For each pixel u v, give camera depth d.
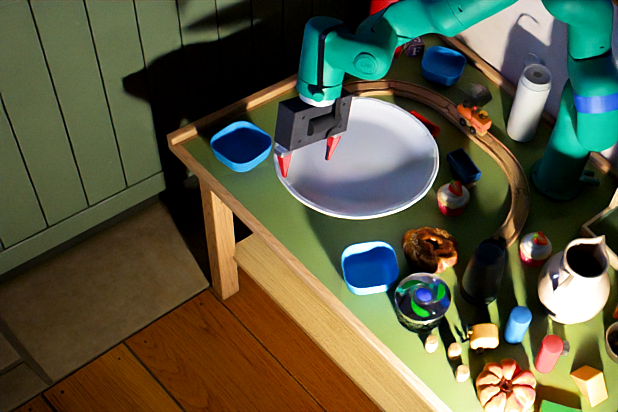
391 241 1.567
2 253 1.705
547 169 1.727
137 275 1.949
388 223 1.593
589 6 1.334
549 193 1.752
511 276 1.592
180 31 1.725
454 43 1.981
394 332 1.441
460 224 1.641
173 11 1.671
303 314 1.827
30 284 1.862
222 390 1.826
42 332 1.799
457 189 1.614
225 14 1.793
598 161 1.853
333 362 1.943
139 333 1.858
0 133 1.524
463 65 1.917
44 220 1.748
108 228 2.009
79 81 1.593
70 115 1.628
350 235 1.549
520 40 1.864
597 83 1.434
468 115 1.788
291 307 1.830
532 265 1.616
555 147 1.675
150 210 2.075
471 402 1.394
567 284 1.430
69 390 1.735
